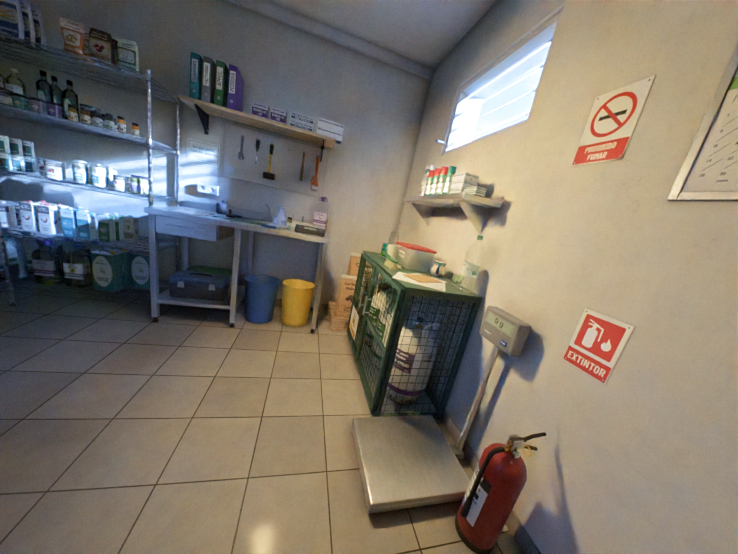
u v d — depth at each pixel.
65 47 1.535
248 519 0.900
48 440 1.002
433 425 1.424
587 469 0.809
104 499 0.863
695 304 0.629
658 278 0.704
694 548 0.575
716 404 0.576
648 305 0.718
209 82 1.862
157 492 0.918
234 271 2.008
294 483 1.052
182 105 2.071
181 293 2.036
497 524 0.896
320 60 2.204
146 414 1.209
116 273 1.979
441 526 1.005
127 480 0.933
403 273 1.551
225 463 1.071
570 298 0.933
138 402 1.263
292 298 2.291
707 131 0.634
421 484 1.077
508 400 1.138
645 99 0.776
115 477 0.933
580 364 0.869
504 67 1.547
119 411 1.193
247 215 2.421
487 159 1.489
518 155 1.261
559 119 1.064
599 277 0.849
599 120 0.903
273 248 2.589
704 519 0.568
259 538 0.855
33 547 0.716
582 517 0.802
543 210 1.088
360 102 2.378
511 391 1.129
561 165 1.031
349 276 2.477
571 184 0.981
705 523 0.565
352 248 2.787
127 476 0.945
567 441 0.878
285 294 2.308
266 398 1.469
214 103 1.908
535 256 1.099
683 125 0.688
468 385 1.404
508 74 1.655
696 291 0.630
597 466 0.784
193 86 1.847
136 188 1.837
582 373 0.862
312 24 2.079
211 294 2.101
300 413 1.415
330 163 2.476
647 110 0.772
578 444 0.844
